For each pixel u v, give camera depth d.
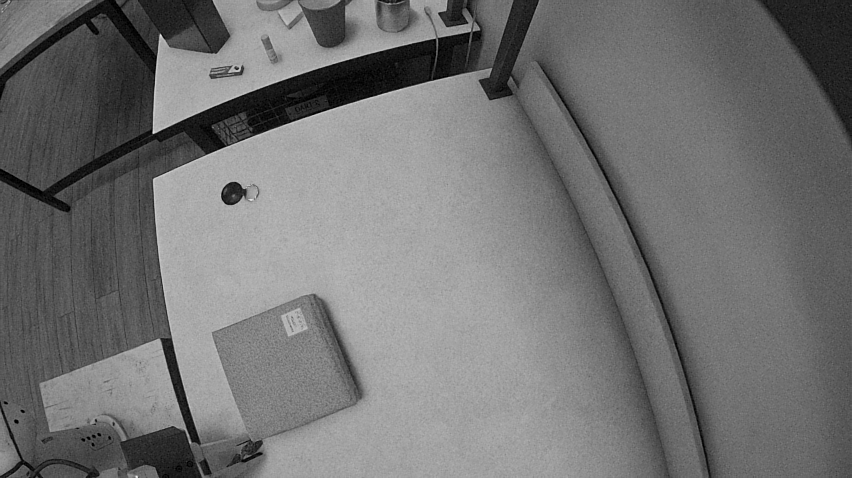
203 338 0.460
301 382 0.401
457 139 0.564
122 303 1.273
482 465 0.425
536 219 0.529
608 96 0.406
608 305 0.494
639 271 0.421
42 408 1.076
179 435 0.315
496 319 0.485
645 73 0.330
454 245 0.514
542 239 0.521
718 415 0.330
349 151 0.551
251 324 0.417
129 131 1.525
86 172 1.232
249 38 0.624
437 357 0.468
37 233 1.338
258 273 0.492
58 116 1.564
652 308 0.410
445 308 0.488
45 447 0.303
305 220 0.517
